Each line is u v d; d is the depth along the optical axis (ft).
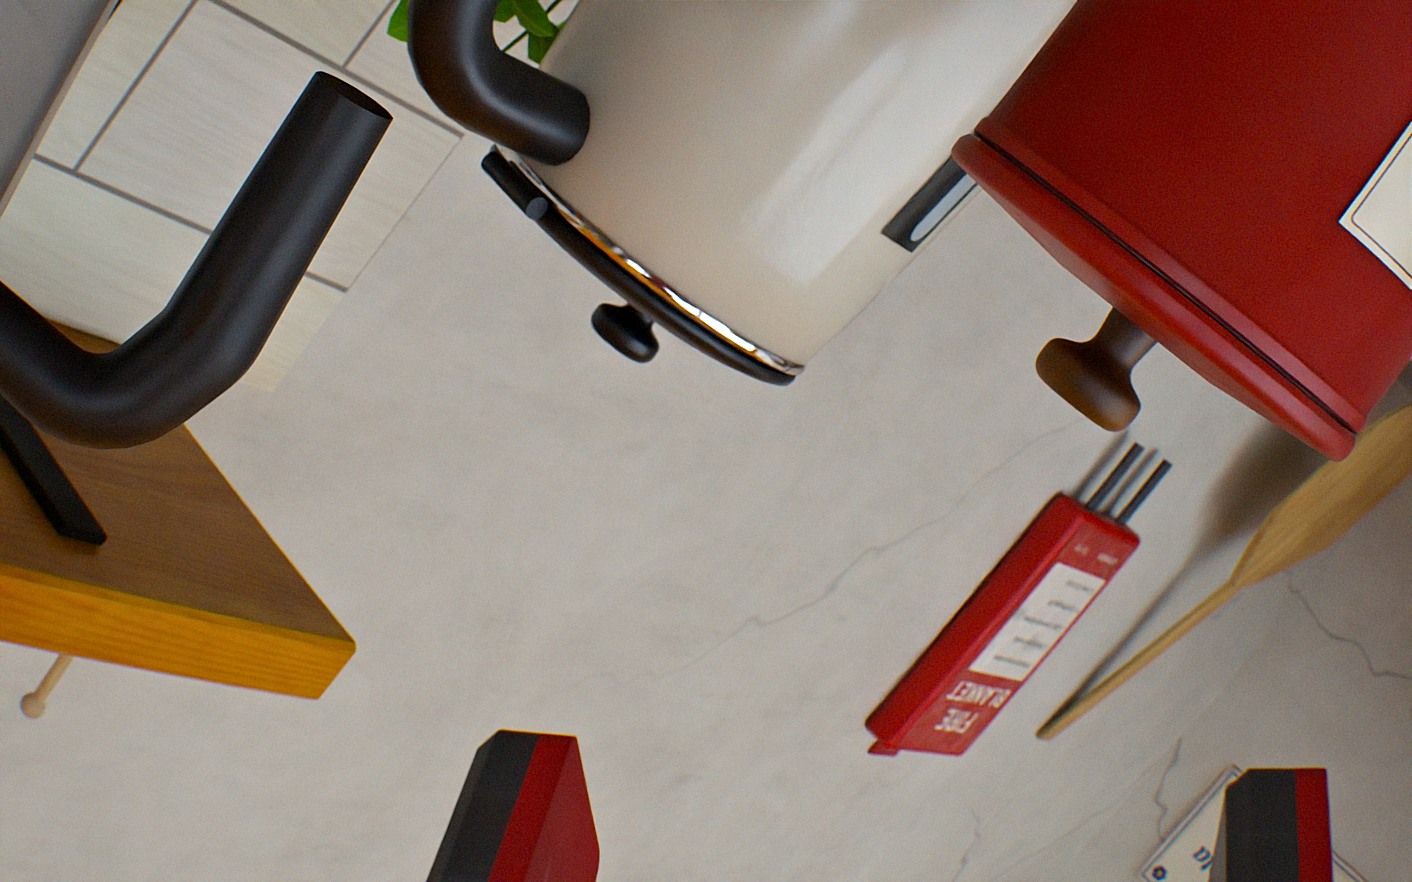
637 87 1.902
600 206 1.906
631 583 4.628
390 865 4.668
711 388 4.381
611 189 1.902
